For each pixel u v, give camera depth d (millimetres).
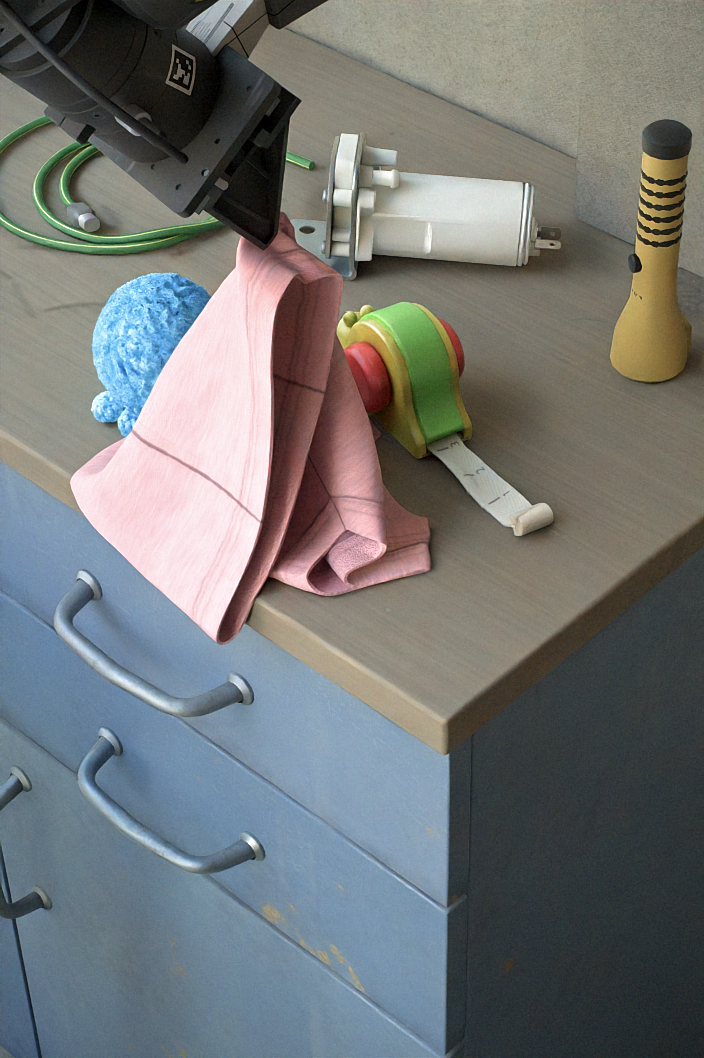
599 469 1208
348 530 1142
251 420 1092
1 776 1534
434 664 1094
